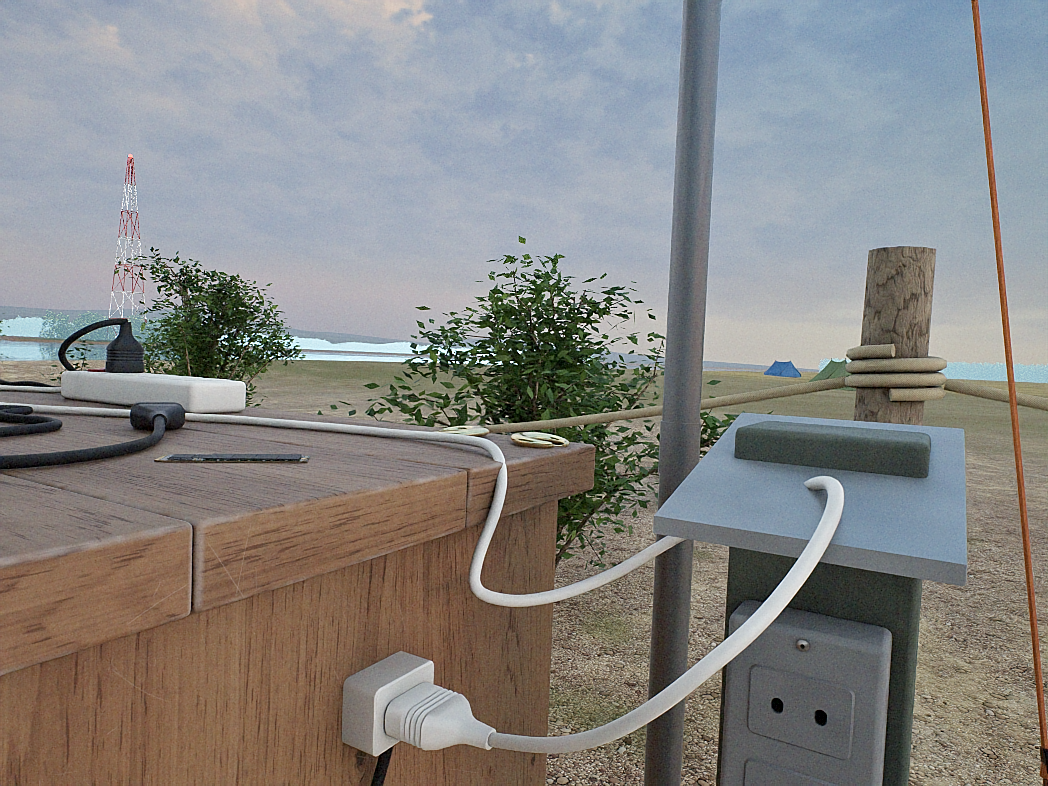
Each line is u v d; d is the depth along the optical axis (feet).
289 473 1.183
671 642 1.790
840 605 1.180
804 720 1.105
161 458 1.262
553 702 5.701
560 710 5.575
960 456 1.183
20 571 0.672
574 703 5.699
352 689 1.189
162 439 1.541
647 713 0.902
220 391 2.189
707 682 6.178
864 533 0.965
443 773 1.470
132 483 1.042
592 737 0.963
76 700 0.823
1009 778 4.870
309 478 1.144
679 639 1.792
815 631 1.107
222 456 1.289
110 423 1.805
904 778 1.137
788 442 1.219
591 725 5.363
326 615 1.158
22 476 1.067
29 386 2.760
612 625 7.433
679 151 1.764
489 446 1.475
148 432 1.653
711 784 4.665
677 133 1.775
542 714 1.839
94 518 0.822
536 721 1.812
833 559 0.946
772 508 1.064
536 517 1.749
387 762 1.241
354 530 1.058
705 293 1.777
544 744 1.032
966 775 4.887
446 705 1.182
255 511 0.906
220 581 0.863
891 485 1.101
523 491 1.483
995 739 5.393
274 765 1.082
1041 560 10.850
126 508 0.879
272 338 15.179
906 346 2.461
